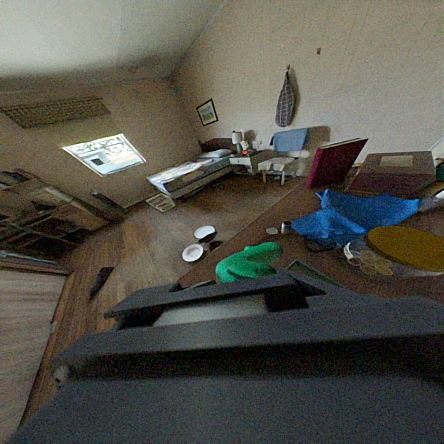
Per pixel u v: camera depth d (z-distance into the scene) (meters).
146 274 1.245
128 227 2.151
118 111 2.169
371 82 1.048
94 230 2.396
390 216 0.360
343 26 0.949
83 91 1.857
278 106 1.551
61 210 1.964
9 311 0.961
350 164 0.487
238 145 2.289
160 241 1.618
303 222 0.424
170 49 1.658
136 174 2.800
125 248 1.683
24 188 1.958
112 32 1.208
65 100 1.757
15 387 0.723
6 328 0.888
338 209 0.421
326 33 1.014
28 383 0.760
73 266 1.645
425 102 0.964
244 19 1.237
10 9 0.848
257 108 1.769
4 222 1.489
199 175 2.248
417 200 0.355
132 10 1.074
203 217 1.825
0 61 1.161
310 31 1.054
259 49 1.324
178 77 2.228
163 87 2.373
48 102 1.690
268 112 1.717
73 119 1.880
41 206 1.983
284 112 1.564
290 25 1.094
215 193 2.400
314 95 1.316
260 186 2.173
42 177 2.013
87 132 2.061
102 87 1.944
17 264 1.214
